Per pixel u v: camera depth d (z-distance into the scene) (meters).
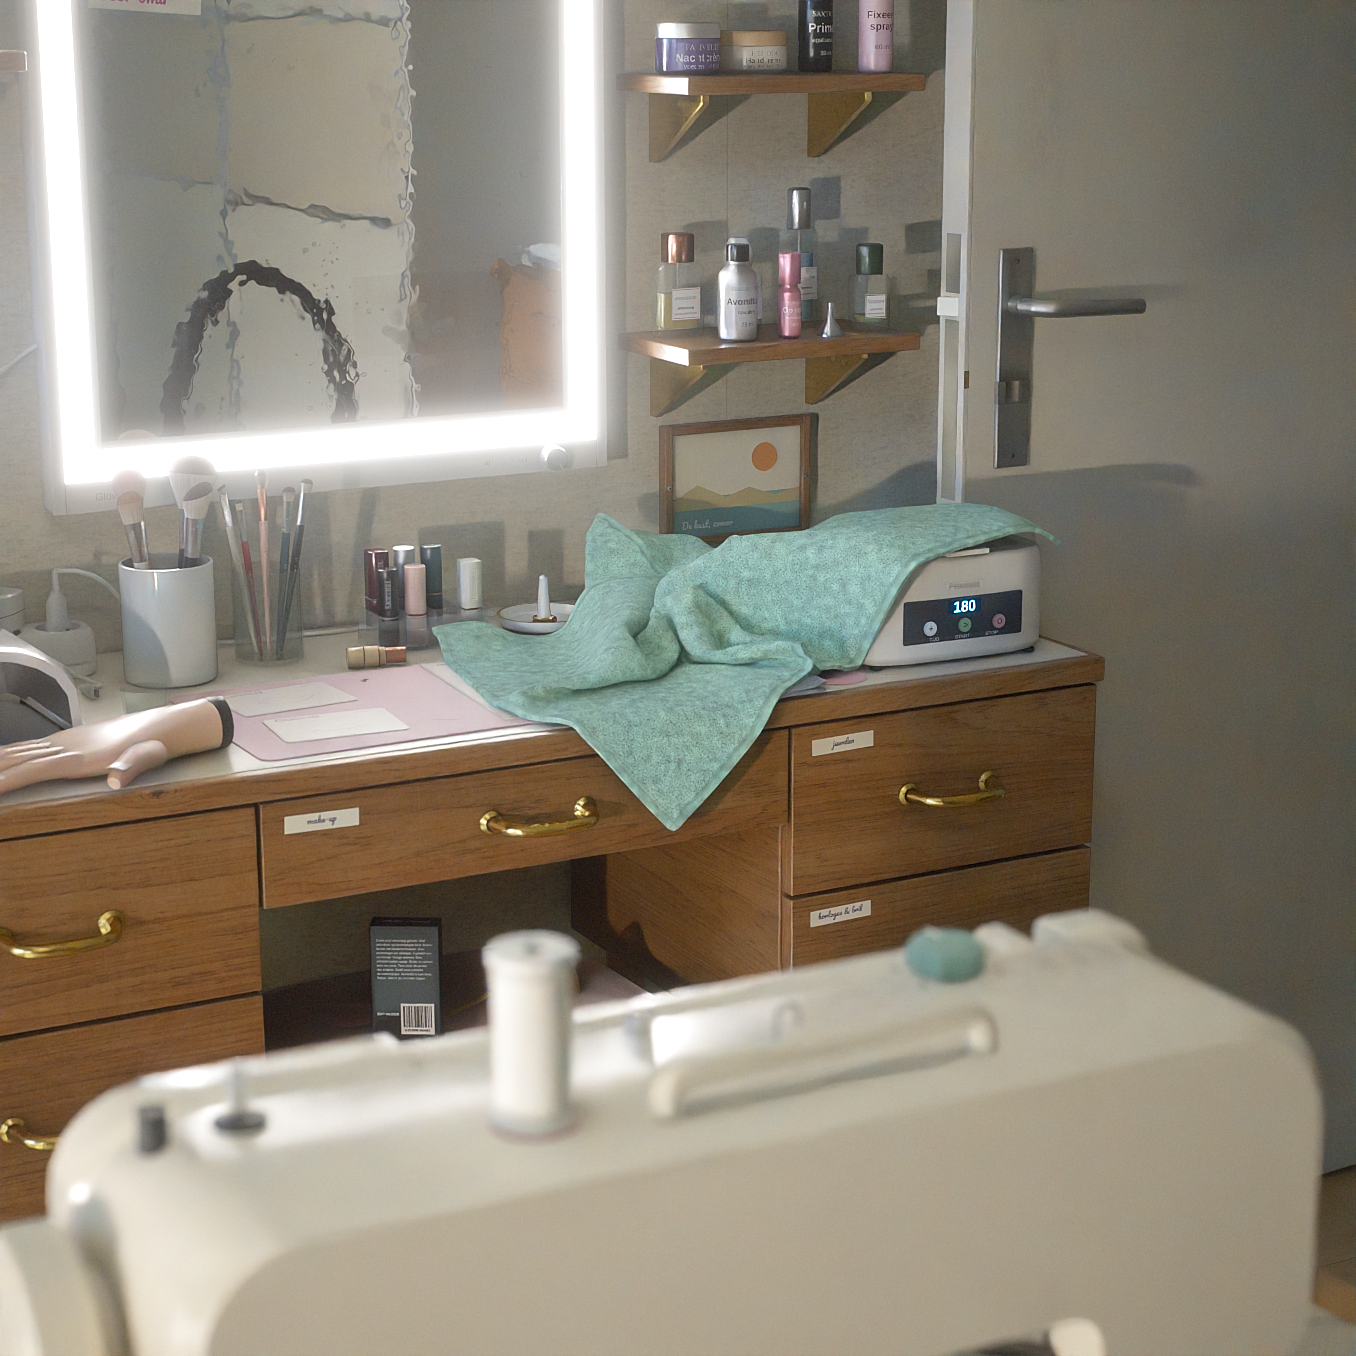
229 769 2.108
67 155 2.348
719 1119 0.786
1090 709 2.478
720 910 2.483
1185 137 2.720
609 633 2.360
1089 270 2.689
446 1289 0.739
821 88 2.556
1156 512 2.803
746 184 2.710
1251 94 2.755
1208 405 2.811
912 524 2.428
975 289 2.618
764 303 2.749
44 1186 2.091
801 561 2.416
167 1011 2.110
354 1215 0.727
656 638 2.389
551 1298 0.756
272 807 2.114
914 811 2.408
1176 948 2.950
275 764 2.122
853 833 2.382
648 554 2.566
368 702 2.299
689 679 2.350
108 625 2.494
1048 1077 0.826
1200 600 2.862
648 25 2.622
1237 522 2.868
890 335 2.654
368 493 2.588
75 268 2.372
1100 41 2.637
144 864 2.073
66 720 2.203
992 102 2.583
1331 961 3.087
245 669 2.421
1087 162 2.660
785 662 2.362
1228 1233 0.875
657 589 2.462
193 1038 2.124
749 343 2.595
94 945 2.021
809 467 2.798
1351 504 2.953
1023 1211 0.832
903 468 2.871
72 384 2.393
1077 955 0.920
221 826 2.097
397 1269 0.731
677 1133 0.776
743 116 2.692
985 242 2.613
